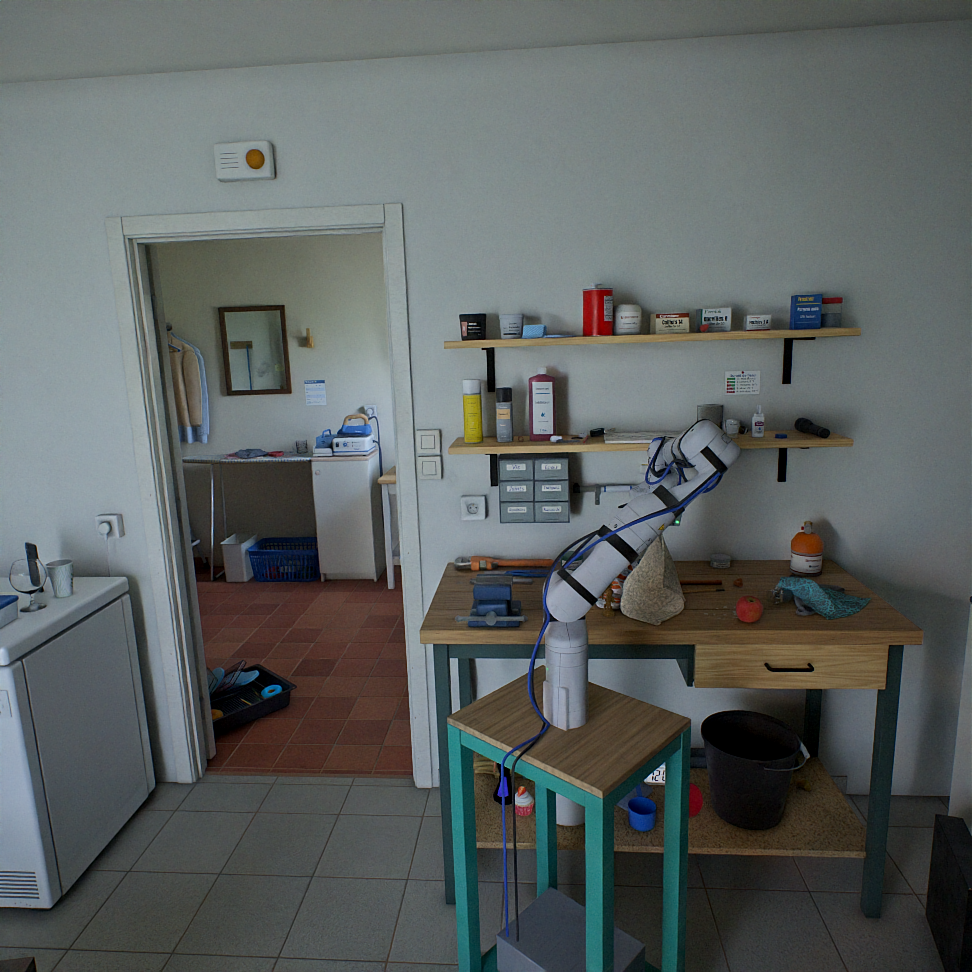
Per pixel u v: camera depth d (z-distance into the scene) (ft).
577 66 7.151
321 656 12.685
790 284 7.401
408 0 6.056
